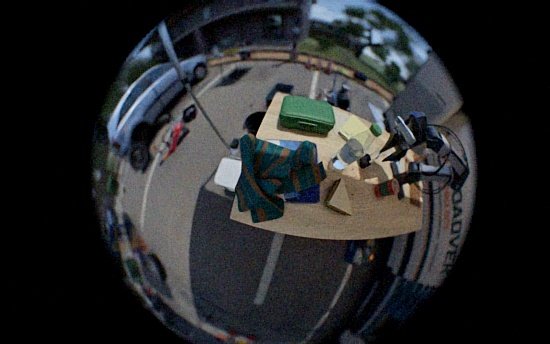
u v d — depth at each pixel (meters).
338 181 0.310
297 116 0.335
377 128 0.174
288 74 2.017
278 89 1.705
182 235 0.909
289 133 0.395
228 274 0.833
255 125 1.177
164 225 0.892
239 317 0.539
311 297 0.768
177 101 1.733
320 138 0.397
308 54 2.530
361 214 0.316
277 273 0.894
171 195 1.053
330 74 2.213
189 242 0.897
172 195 1.055
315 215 0.312
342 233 0.296
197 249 0.886
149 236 0.735
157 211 0.932
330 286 0.824
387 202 0.332
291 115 0.335
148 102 0.745
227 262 0.890
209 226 1.006
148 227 0.788
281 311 0.666
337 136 0.407
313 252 0.991
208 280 0.749
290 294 0.790
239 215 0.300
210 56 2.729
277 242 1.016
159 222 0.885
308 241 1.031
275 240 1.022
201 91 1.740
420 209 0.320
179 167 1.189
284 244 1.013
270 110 0.430
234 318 0.510
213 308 0.533
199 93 1.717
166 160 1.206
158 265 0.520
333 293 0.775
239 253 0.945
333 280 0.856
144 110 0.730
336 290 0.791
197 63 1.543
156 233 0.806
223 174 0.861
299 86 1.831
